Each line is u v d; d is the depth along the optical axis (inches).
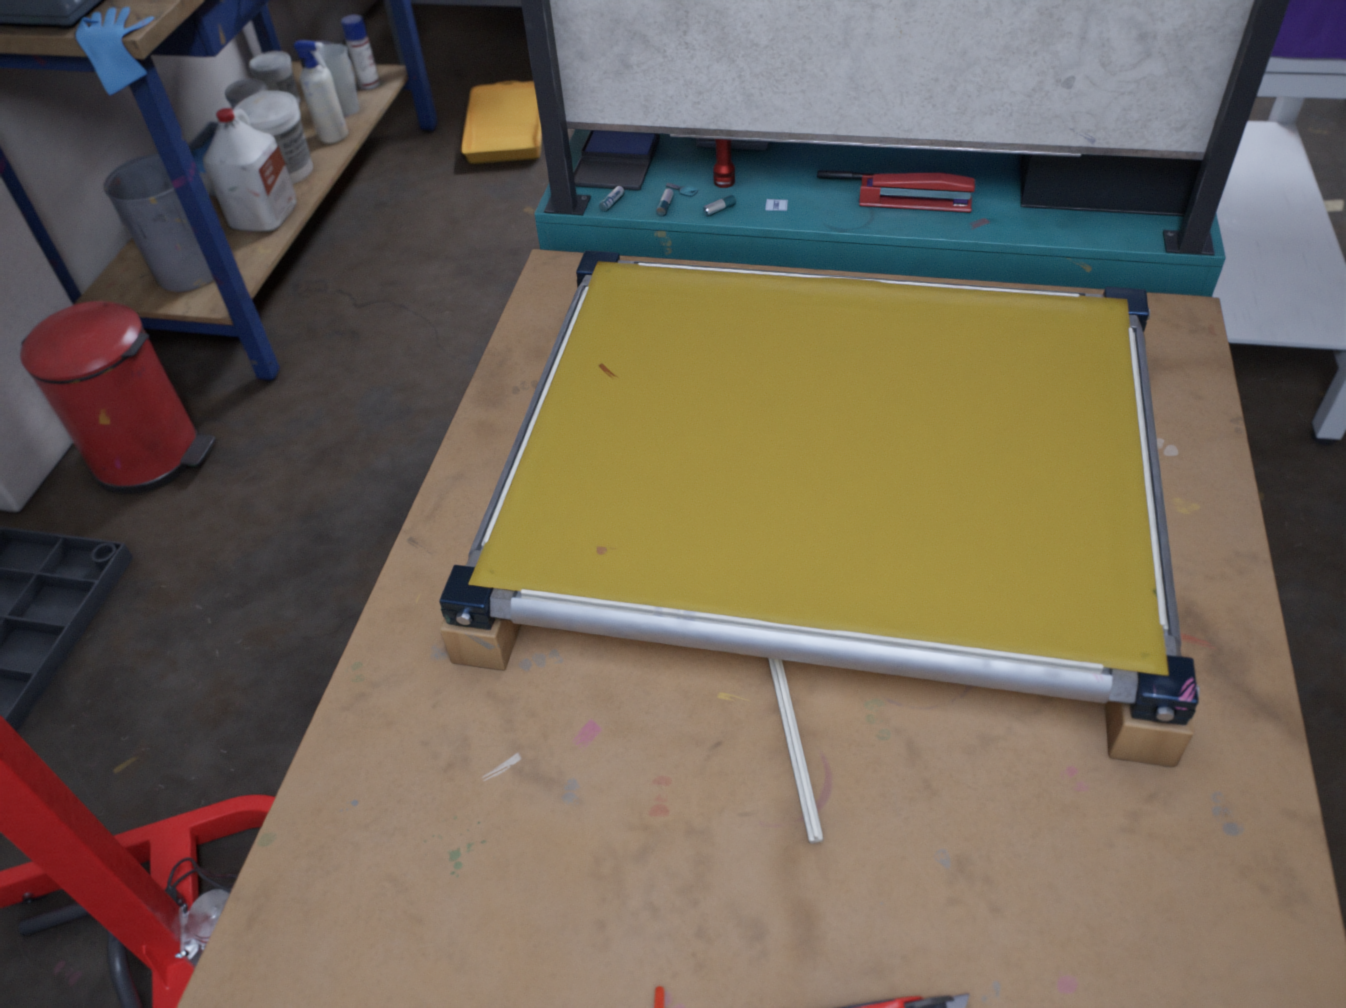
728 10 54.99
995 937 36.99
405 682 45.35
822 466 46.89
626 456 47.96
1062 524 43.81
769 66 56.64
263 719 84.46
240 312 104.31
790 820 40.25
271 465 102.95
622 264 56.79
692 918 38.09
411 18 131.84
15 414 98.85
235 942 38.56
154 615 91.93
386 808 41.62
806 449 47.62
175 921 67.59
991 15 52.58
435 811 41.41
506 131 139.60
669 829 40.32
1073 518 43.97
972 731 42.17
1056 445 46.72
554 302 61.58
